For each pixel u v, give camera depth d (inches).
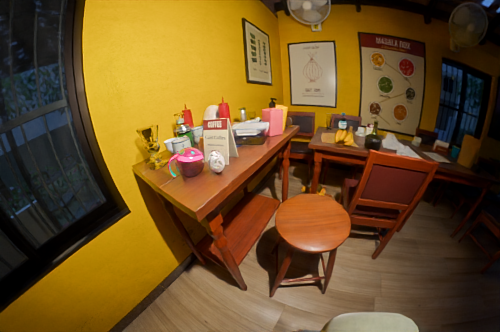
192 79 28.23
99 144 14.01
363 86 55.18
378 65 45.92
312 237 17.55
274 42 59.71
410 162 16.81
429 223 30.65
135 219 20.82
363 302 19.17
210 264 35.40
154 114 22.51
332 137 43.13
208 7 23.44
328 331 3.43
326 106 70.06
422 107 40.46
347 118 64.35
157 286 23.29
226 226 36.24
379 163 20.24
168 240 28.18
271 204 43.55
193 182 13.78
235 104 44.30
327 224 19.22
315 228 18.94
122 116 16.88
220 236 16.25
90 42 7.42
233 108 43.84
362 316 3.12
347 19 41.81
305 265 33.65
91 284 9.22
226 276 32.04
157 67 19.99
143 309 17.63
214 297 25.91
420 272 18.02
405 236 31.39
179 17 18.85
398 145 31.29
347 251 34.71
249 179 21.20
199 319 19.73
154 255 24.21
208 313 21.59
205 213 10.99
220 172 14.94
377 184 22.49
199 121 33.23
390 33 34.21
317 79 65.93
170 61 21.92
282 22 58.25
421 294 12.60
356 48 48.20
